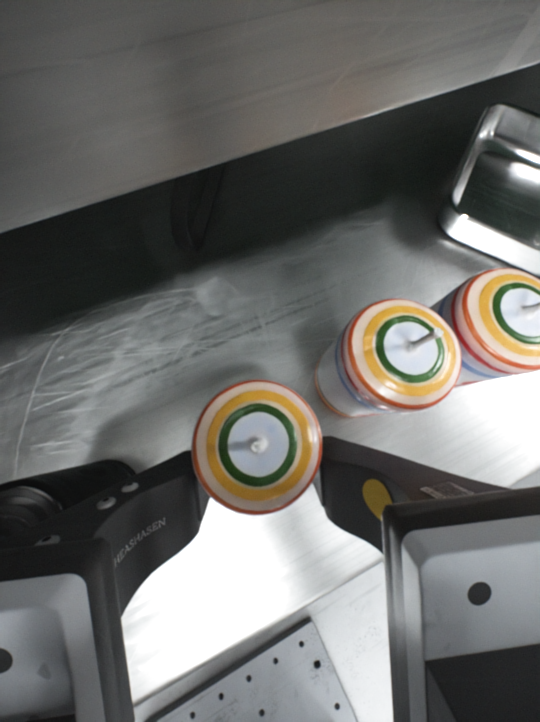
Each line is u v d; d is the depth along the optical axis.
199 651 0.112
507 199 0.174
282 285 0.156
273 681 0.313
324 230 0.166
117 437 0.132
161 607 0.115
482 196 0.174
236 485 0.074
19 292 0.148
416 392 0.083
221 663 0.324
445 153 0.186
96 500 0.069
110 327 0.145
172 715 0.302
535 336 0.089
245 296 0.153
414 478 0.066
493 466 0.135
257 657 0.318
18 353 0.140
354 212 0.171
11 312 0.145
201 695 0.308
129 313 0.148
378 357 0.085
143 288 0.152
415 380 0.083
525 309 0.089
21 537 0.056
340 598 0.345
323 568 0.121
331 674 0.317
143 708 0.311
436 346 0.086
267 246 0.162
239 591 0.118
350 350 0.088
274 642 0.326
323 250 0.163
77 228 0.160
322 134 0.186
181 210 0.130
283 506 0.075
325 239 0.165
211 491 0.075
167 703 0.312
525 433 0.140
